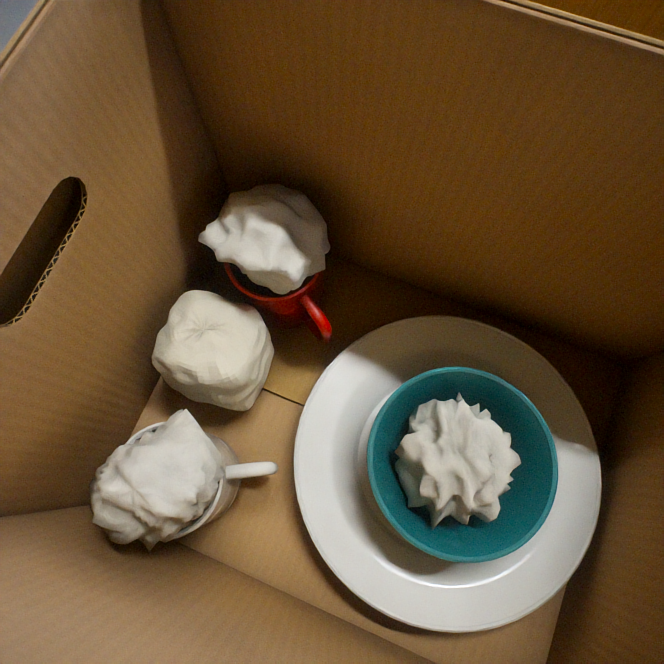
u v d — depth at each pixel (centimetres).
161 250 39.8
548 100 24.5
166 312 45.0
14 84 21.8
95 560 32.5
